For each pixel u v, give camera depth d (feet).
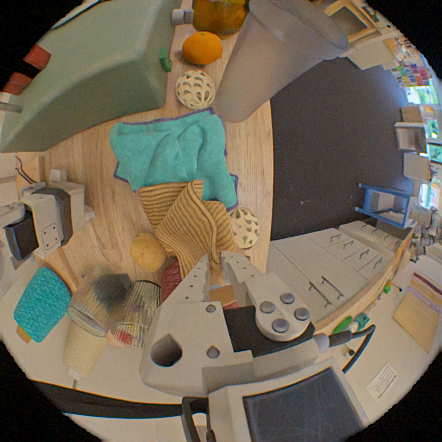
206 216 0.385
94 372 0.430
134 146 0.367
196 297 0.217
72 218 0.325
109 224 0.535
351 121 3.344
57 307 0.327
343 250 2.709
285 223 3.875
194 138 0.469
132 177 0.424
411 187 7.747
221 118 0.471
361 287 1.534
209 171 0.501
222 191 0.516
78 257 0.531
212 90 0.365
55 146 0.334
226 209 0.550
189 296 0.219
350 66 2.460
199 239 0.401
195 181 0.423
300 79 2.645
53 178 0.347
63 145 0.354
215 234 0.367
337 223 4.457
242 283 0.221
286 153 3.279
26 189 0.186
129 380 0.819
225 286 0.419
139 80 0.214
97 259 0.564
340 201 4.181
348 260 2.316
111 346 0.965
